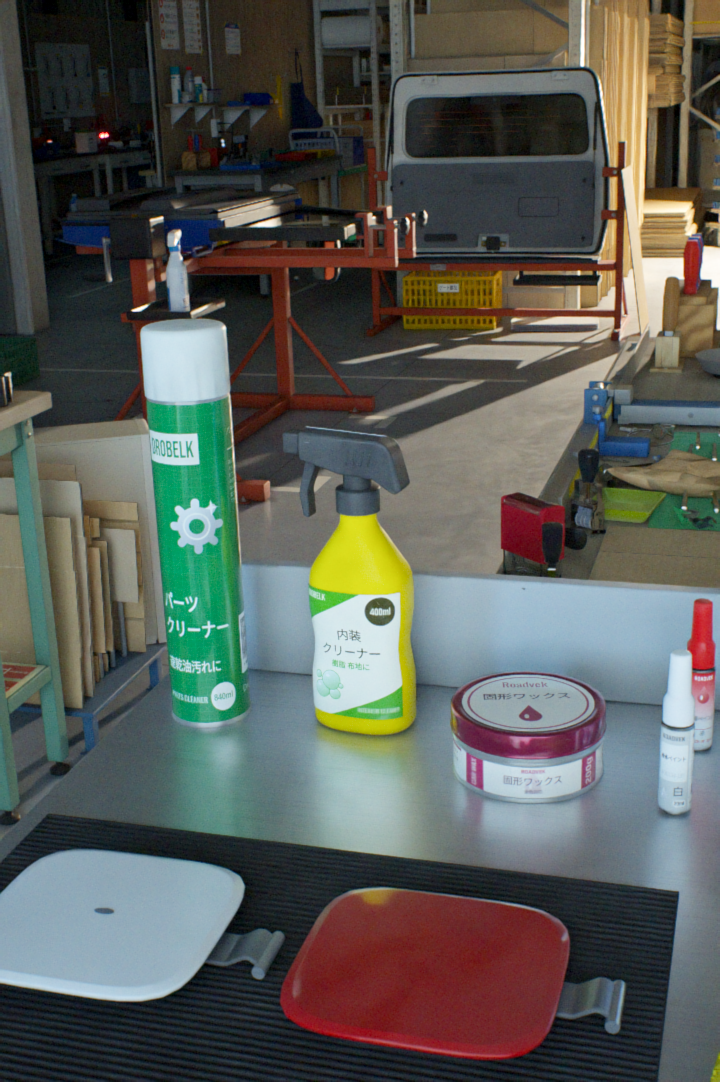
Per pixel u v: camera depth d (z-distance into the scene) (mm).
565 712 979
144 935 789
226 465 1041
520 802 961
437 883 863
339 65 12635
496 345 7287
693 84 14099
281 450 5310
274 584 1166
